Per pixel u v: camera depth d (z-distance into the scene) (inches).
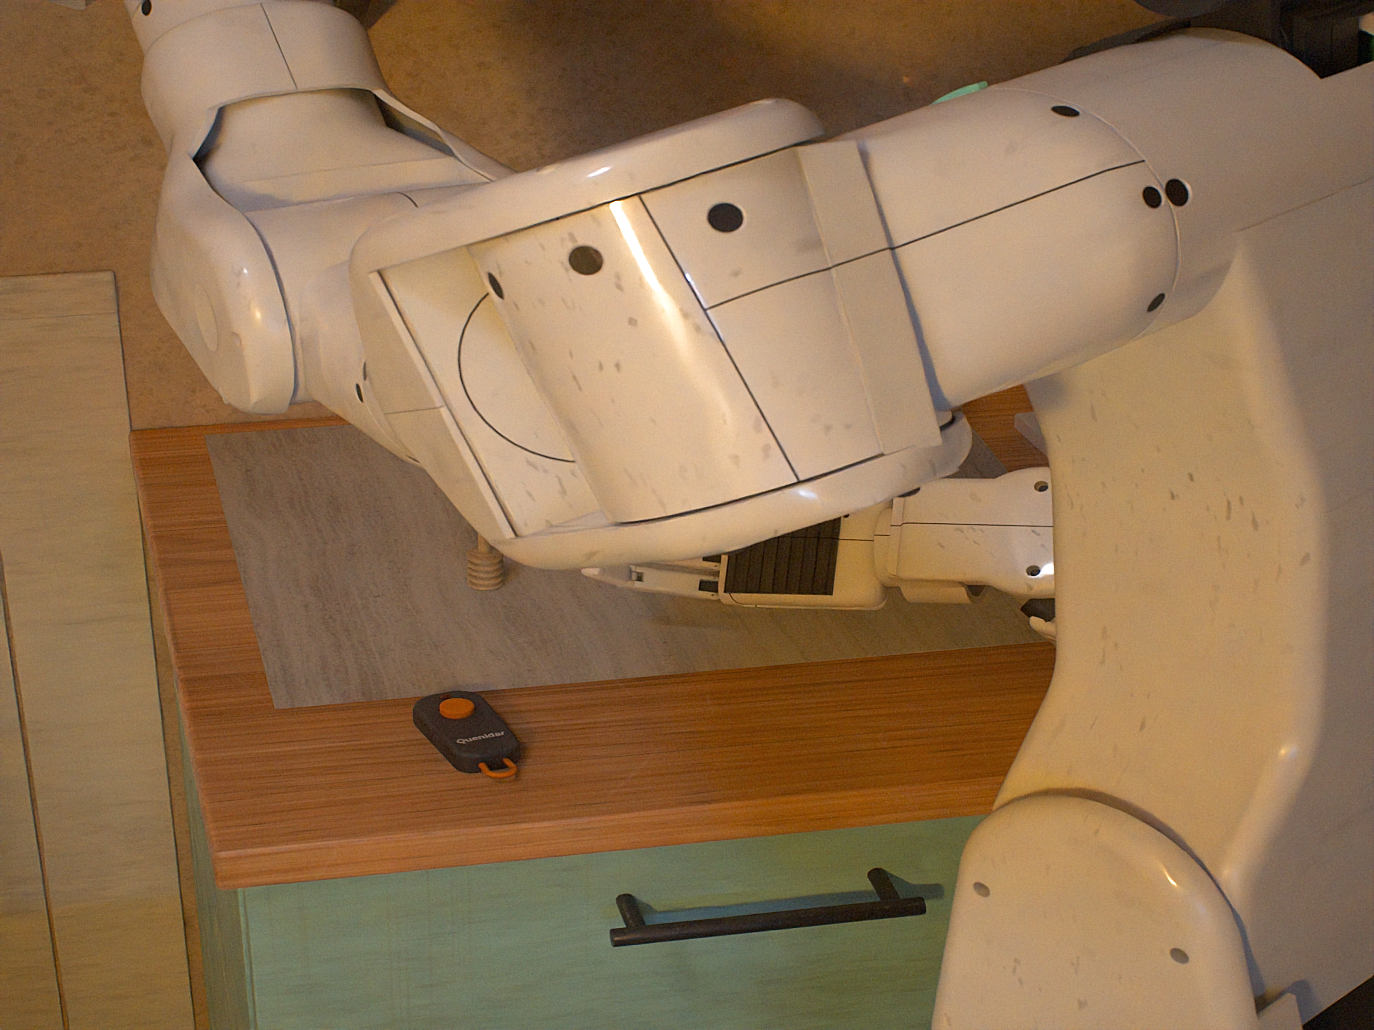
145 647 77.92
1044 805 40.36
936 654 63.85
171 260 43.26
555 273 31.84
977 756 59.95
